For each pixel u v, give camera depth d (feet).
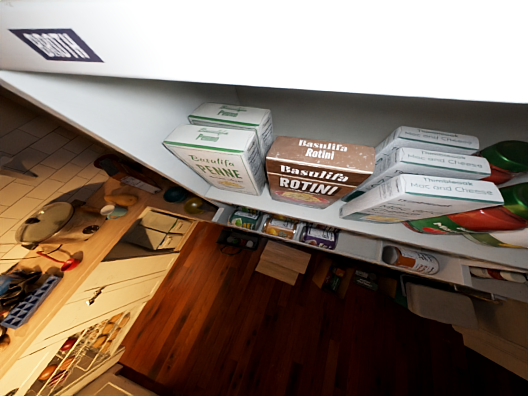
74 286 2.528
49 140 2.638
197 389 3.749
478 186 0.486
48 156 2.686
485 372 3.575
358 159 0.534
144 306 4.687
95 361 3.669
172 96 0.690
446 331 3.962
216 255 5.292
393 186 0.549
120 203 2.979
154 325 4.436
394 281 3.785
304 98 1.065
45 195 2.804
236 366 3.902
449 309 3.380
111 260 2.995
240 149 0.598
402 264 1.411
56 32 0.194
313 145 0.582
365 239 1.713
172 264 4.915
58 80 0.393
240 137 0.633
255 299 4.584
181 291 4.820
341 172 0.528
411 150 0.578
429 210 0.598
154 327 4.413
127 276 3.500
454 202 0.492
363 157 0.537
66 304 2.540
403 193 0.500
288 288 4.667
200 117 0.723
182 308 4.596
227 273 4.987
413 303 3.545
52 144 2.683
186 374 3.891
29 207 2.679
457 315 3.322
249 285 4.776
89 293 2.821
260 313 4.409
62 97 0.408
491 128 0.949
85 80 0.435
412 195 0.495
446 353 3.768
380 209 0.686
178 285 4.910
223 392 3.696
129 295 3.737
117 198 2.952
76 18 0.174
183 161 0.800
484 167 0.519
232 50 0.166
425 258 1.401
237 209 1.835
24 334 2.227
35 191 2.682
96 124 0.487
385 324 4.110
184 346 4.162
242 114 0.713
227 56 0.173
